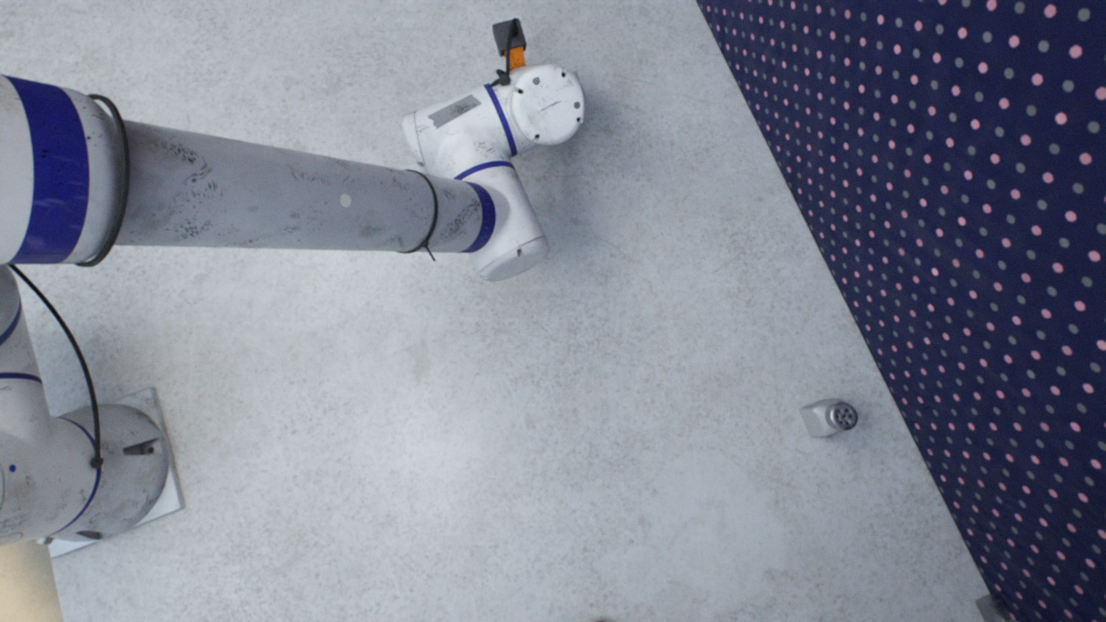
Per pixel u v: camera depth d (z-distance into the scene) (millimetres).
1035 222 600
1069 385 633
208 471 929
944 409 849
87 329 973
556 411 954
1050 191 573
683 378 967
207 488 924
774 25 904
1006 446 757
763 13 920
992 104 598
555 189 1032
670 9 1108
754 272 1006
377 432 944
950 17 608
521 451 941
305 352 969
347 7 1101
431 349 972
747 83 1043
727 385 966
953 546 919
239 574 899
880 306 907
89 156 351
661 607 896
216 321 978
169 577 897
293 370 963
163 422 940
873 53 729
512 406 955
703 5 1092
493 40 1090
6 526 687
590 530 918
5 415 707
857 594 903
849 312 993
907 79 692
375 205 552
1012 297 662
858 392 966
